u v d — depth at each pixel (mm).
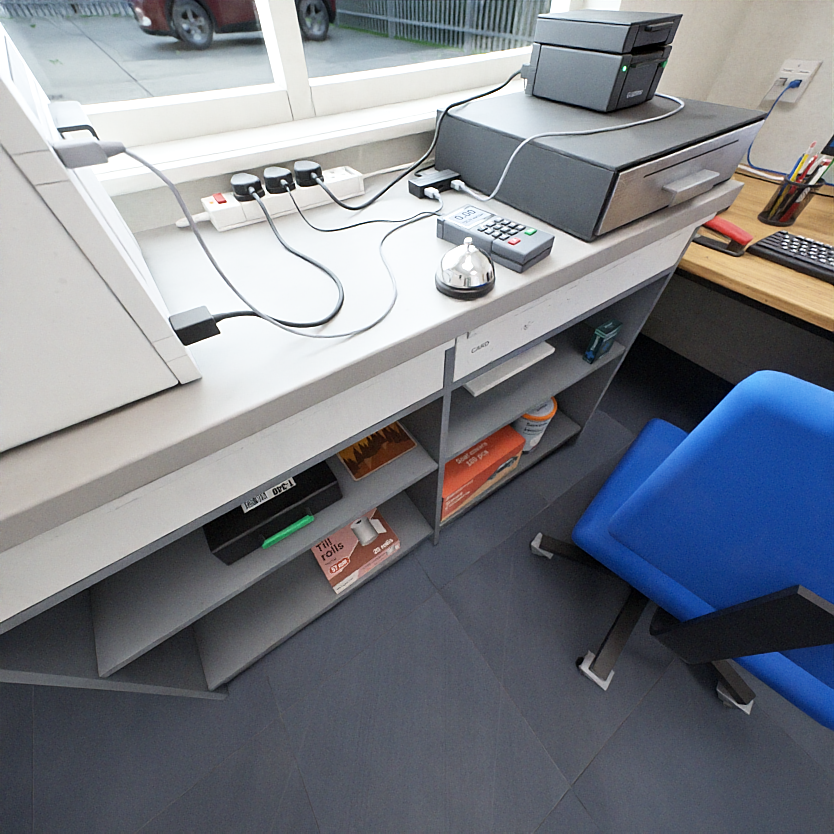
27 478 329
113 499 356
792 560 410
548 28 681
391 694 967
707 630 556
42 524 331
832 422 318
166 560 697
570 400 1344
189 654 881
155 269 554
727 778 870
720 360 1654
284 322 434
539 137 588
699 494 440
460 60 902
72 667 550
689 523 475
